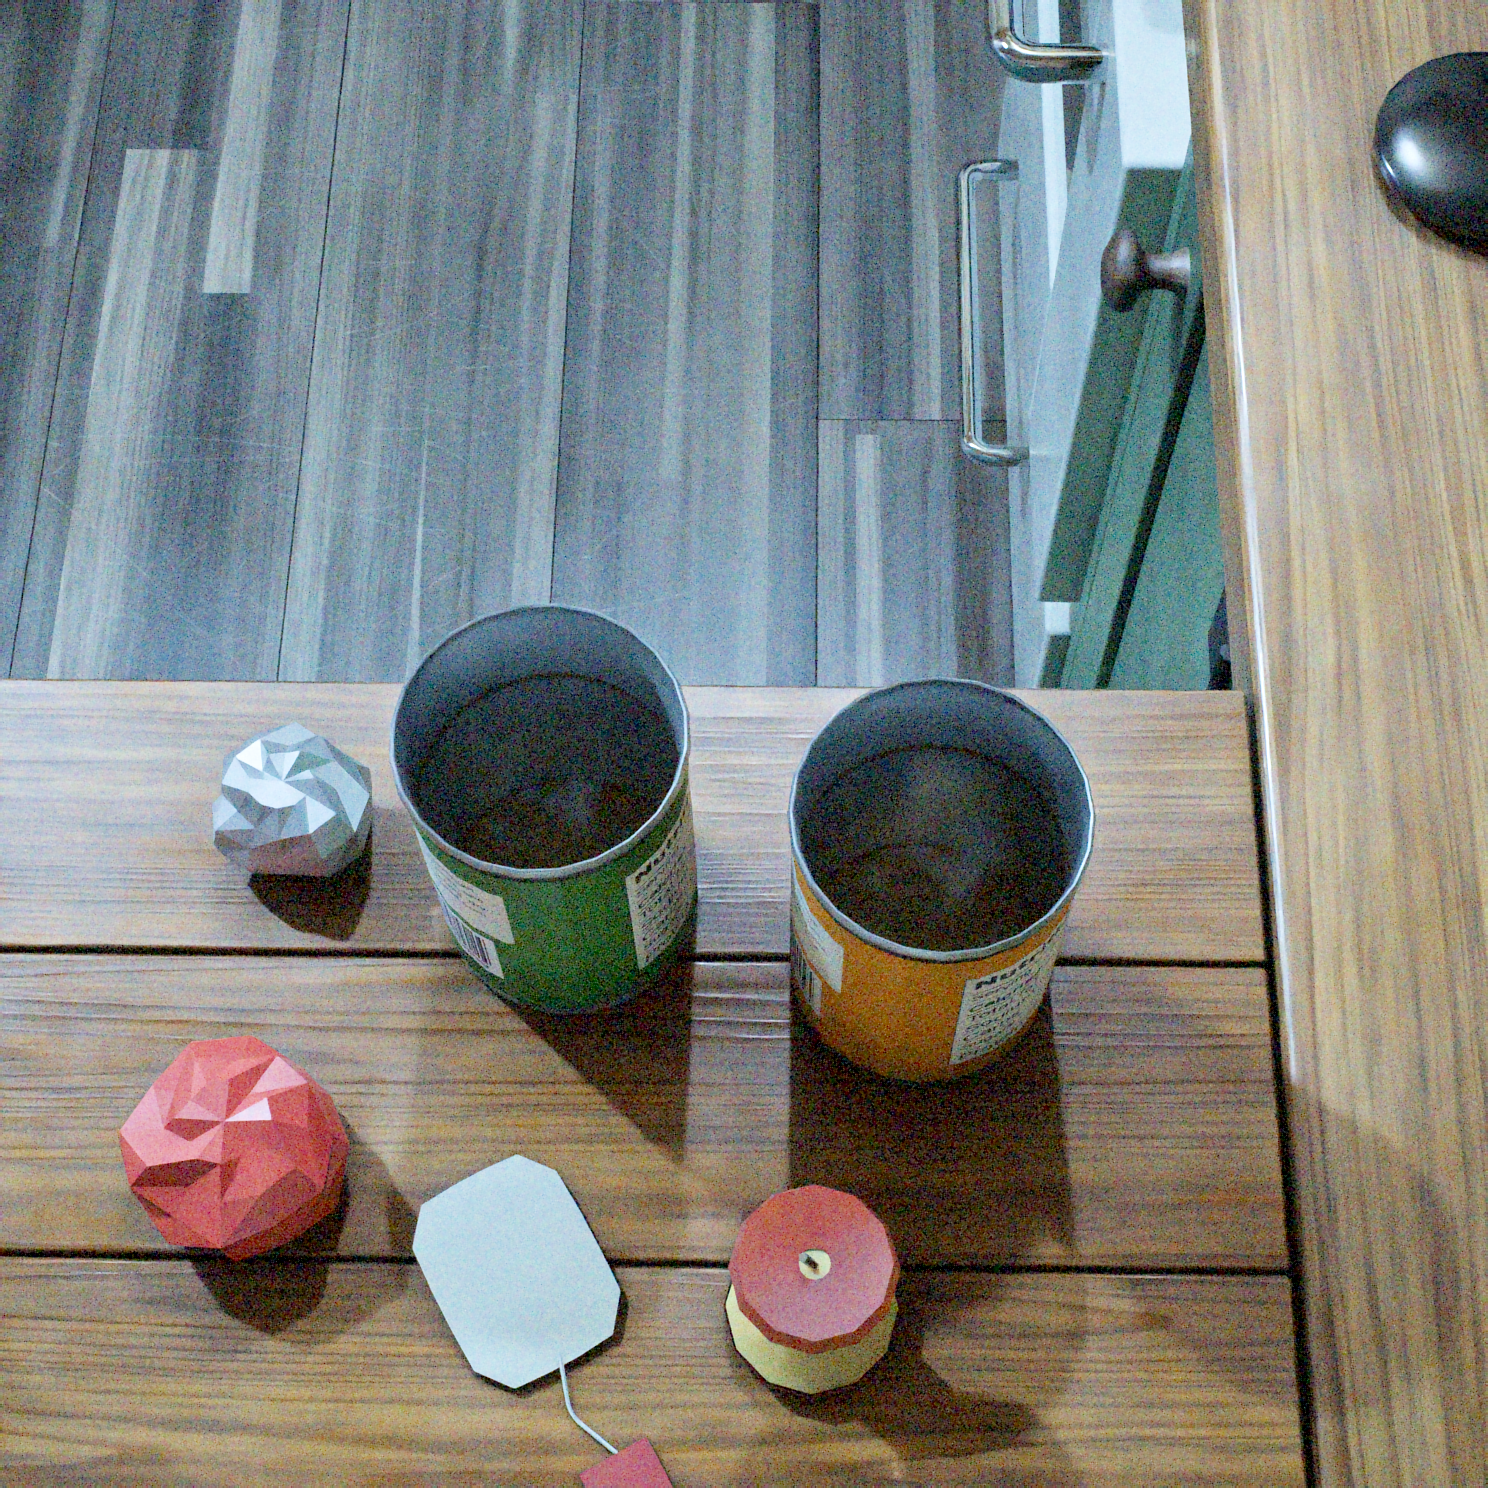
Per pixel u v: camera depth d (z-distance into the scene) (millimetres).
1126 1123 693
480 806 724
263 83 1988
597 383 1863
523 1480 655
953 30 2001
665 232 1921
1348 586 765
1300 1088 697
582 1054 704
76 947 721
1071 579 1396
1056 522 1339
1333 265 815
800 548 1800
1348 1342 667
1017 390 1655
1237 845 729
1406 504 777
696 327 1883
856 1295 614
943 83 1979
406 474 1832
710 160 1950
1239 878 724
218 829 706
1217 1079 698
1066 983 711
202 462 1838
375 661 1766
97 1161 693
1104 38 1129
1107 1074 700
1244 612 768
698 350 1874
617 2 2019
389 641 1773
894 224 1921
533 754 716
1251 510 777
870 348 1873
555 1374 666
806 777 624
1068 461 1281
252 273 1910
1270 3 863
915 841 723
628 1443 658
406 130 1966
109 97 1984
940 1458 656
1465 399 793
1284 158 834
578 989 689
